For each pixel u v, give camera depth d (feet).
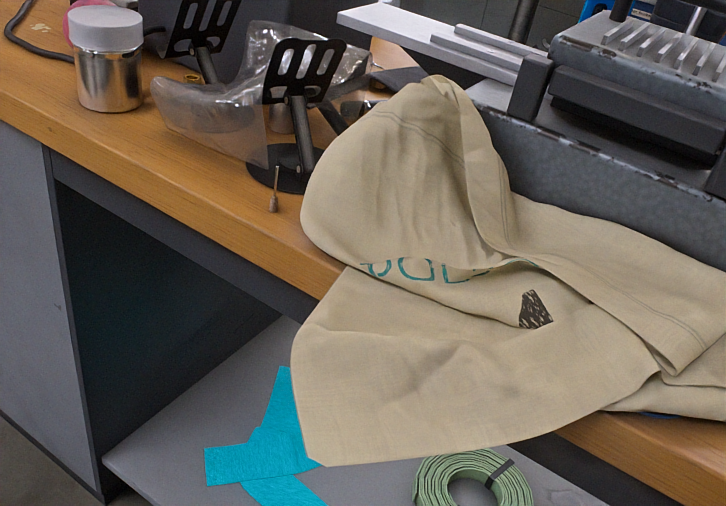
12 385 3.767
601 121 1.826
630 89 1.618
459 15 11.038
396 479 3.764
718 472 1.272
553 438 1.634
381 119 1.673
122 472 3.502
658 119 1.571
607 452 1.395
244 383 4.175
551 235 1.767
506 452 4.062
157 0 2.450
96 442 3.459
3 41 2.476
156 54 2.614
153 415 3.844
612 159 1.667
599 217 1.752
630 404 1.320
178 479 3.527
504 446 4.099
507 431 1.255
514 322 1.489
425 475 3.790
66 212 2.577
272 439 3.788
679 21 2.236
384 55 3.079
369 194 1.687
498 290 1.535
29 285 3.001
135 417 3.684
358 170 1.681
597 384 1.344
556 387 1.326
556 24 10.214
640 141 1.780
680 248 1.664
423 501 3.558
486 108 1.805
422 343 1.325
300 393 1.253
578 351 1.413
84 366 3.096
